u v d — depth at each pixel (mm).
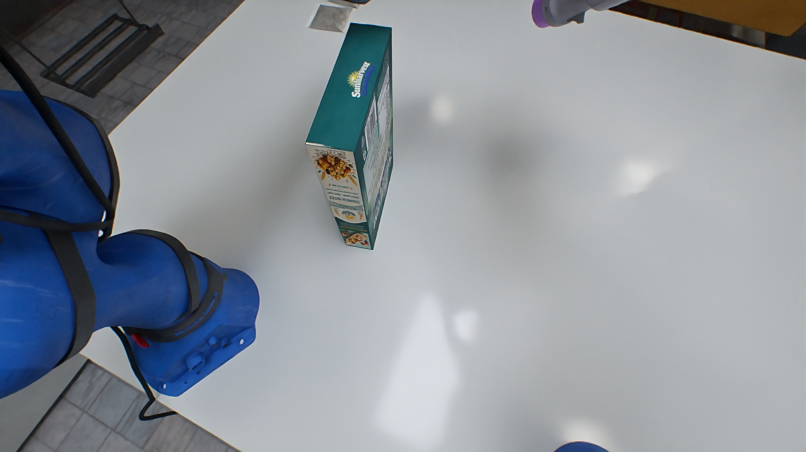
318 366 518
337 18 850
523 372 512
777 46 1568
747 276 570
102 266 281
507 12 865
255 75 780
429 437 478
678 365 514
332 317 549
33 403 1149
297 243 604
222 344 495
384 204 635
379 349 528
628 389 501
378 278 575
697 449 469
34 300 218
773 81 756
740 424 481
